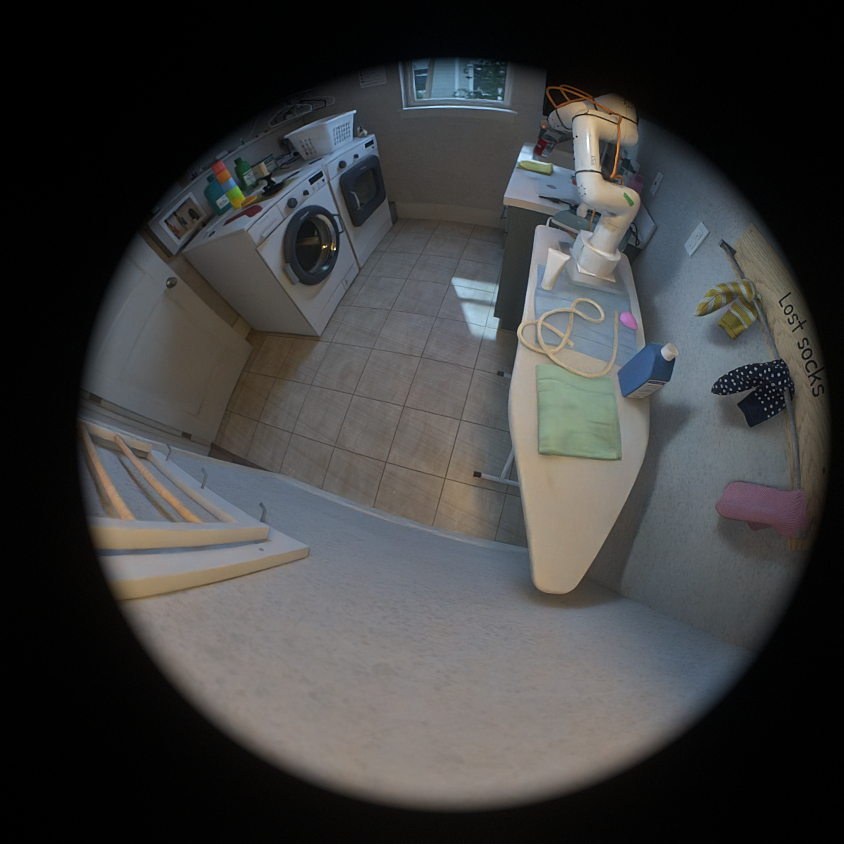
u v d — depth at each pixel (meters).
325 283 1.434
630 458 0.488
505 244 0.984
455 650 0.231
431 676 0.173
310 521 0.628
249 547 0.266
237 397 1.523
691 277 0.463
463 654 0.225
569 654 0.240
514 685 0.173
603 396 0.518
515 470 1.381
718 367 0.389
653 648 0.231
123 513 0.112
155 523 0.137
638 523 0.604
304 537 0.475
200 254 0.776
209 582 0.164
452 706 0.135
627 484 0.474
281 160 0.905
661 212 0.548
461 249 1.834
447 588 0.449
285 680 0.107
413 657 0.200
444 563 0.644
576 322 0.574
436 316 1.642
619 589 0.574
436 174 1.492
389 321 1.636
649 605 0.431
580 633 0.307
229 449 1.420
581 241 0.555
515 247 0.984
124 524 0.096
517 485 1.339
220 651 0.096
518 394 0.525
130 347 0.601
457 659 0.212
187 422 1.144
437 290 1.704
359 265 1.741
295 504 0.763
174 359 0.938
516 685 0.173
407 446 1.419
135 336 0.614
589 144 0.272
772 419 0.231
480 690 0.162
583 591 0.573
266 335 1.653
